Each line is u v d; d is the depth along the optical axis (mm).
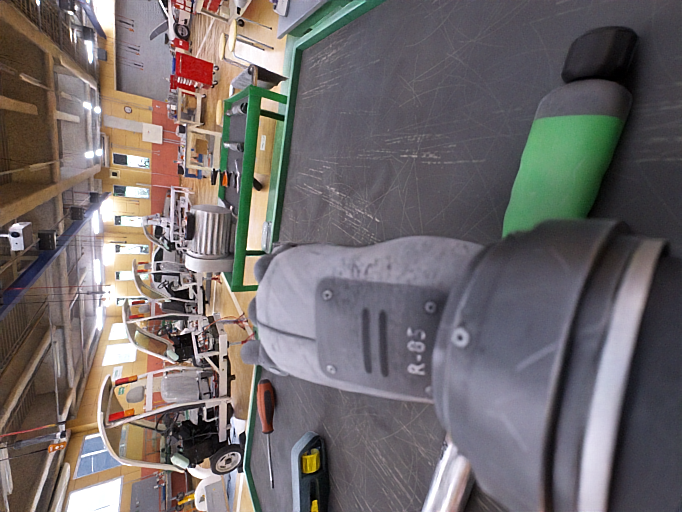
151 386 3812
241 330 4608
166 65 16777
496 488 53
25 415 9864
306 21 1361
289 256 105
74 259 13236
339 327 88
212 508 5297
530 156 128
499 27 163
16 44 8005
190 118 10001
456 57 187
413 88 218
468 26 180
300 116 392
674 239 107
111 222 16974
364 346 85
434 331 76
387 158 241
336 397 304
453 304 64
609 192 122
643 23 114
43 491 9150
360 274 87
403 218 225
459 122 184
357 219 277
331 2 1169
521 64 153
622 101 108
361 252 93
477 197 173
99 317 15584
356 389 97
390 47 240
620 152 120
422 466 205
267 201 3602
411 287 79
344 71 300
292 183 412
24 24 6708
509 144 157
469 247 82
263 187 3748
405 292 79
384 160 245
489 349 50
